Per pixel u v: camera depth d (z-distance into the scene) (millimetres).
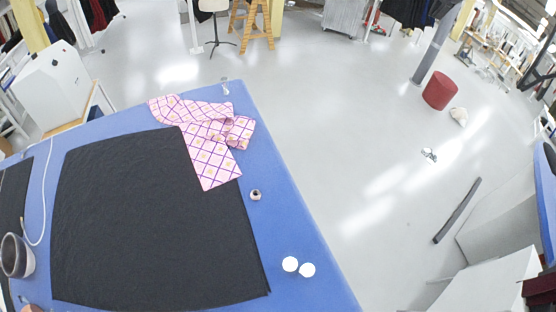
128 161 369
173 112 474
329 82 2138
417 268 960
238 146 434
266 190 379
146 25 3012
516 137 2027
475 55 4654
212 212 332
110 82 1901
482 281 403
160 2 4054
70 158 340
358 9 2582
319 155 1521
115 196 314
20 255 116
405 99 2120
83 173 326
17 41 1477
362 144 1624
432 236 1103
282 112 1778
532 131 2330
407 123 1852
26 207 224
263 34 2265
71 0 1478
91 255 225
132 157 377
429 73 2715
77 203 280
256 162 417
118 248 252
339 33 3123
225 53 2359
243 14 2697
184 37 2634
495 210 797
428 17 2184
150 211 313
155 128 447
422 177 1442
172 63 2172
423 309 755
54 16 1937
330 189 1344
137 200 320
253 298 245
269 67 2217
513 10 5341
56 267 176
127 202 313
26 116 1393
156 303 208
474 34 3021
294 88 2009
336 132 1684
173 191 346
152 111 477
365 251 1066
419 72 2254
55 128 812
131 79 1947
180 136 426
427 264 969
